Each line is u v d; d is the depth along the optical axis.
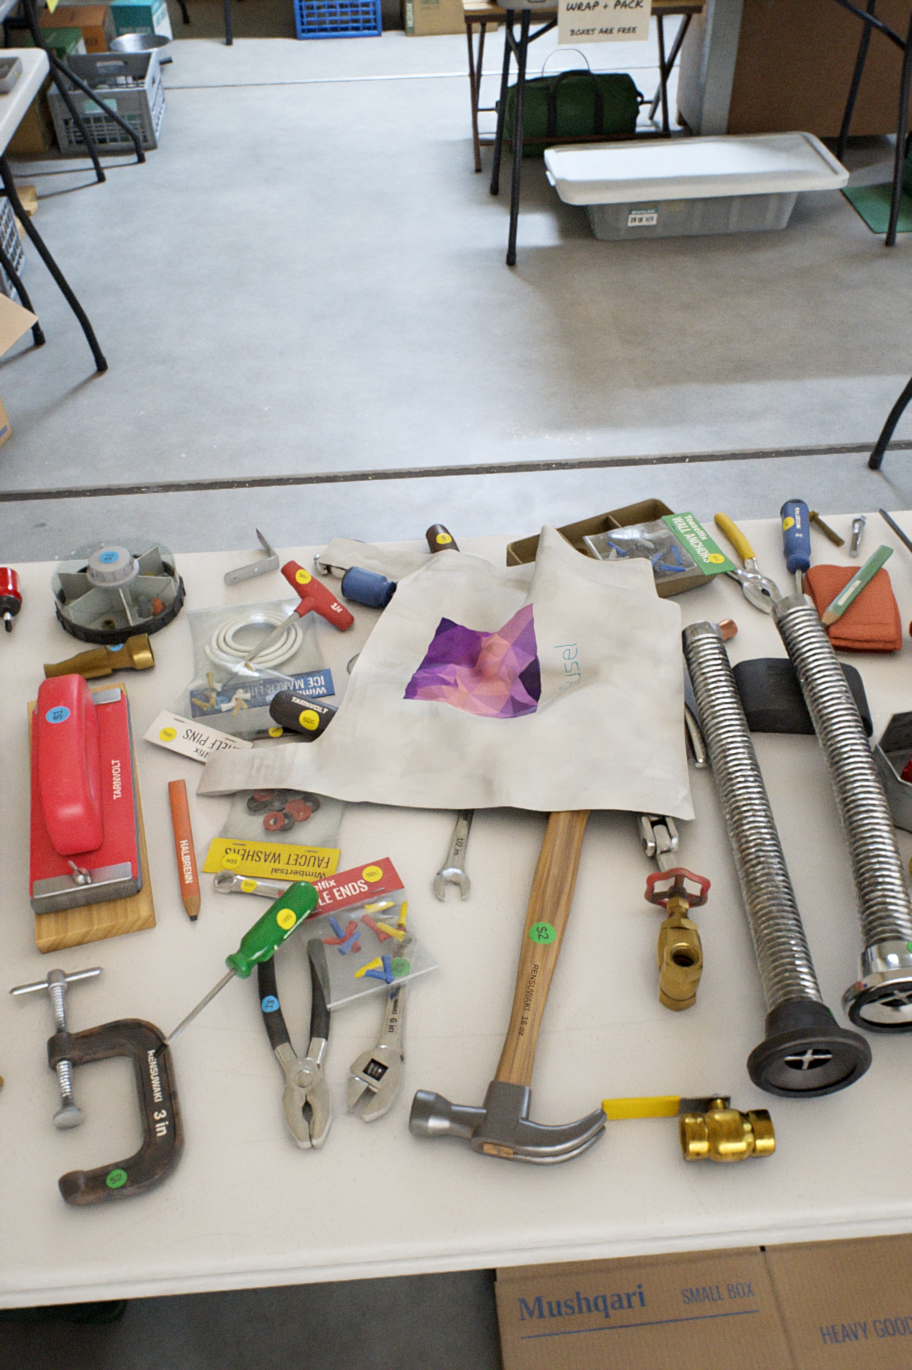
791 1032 0.767
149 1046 0.841
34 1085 0.834
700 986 0.881
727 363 3.018
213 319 3.245
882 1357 1.342
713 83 3.699
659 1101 0.799
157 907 0.942
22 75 2.460
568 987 0.883
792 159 3.596
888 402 2.868
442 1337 1.390
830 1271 1.409
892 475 2.645
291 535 2.527
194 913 0.931
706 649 1.070
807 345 3.078
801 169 3.538
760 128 3.914
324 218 3.721
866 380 2.945
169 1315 1.413
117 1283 0.755
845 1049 0.764
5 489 2.672
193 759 1.057
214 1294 1.429
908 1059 0.836
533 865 0.965
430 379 2.989
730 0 3.537
